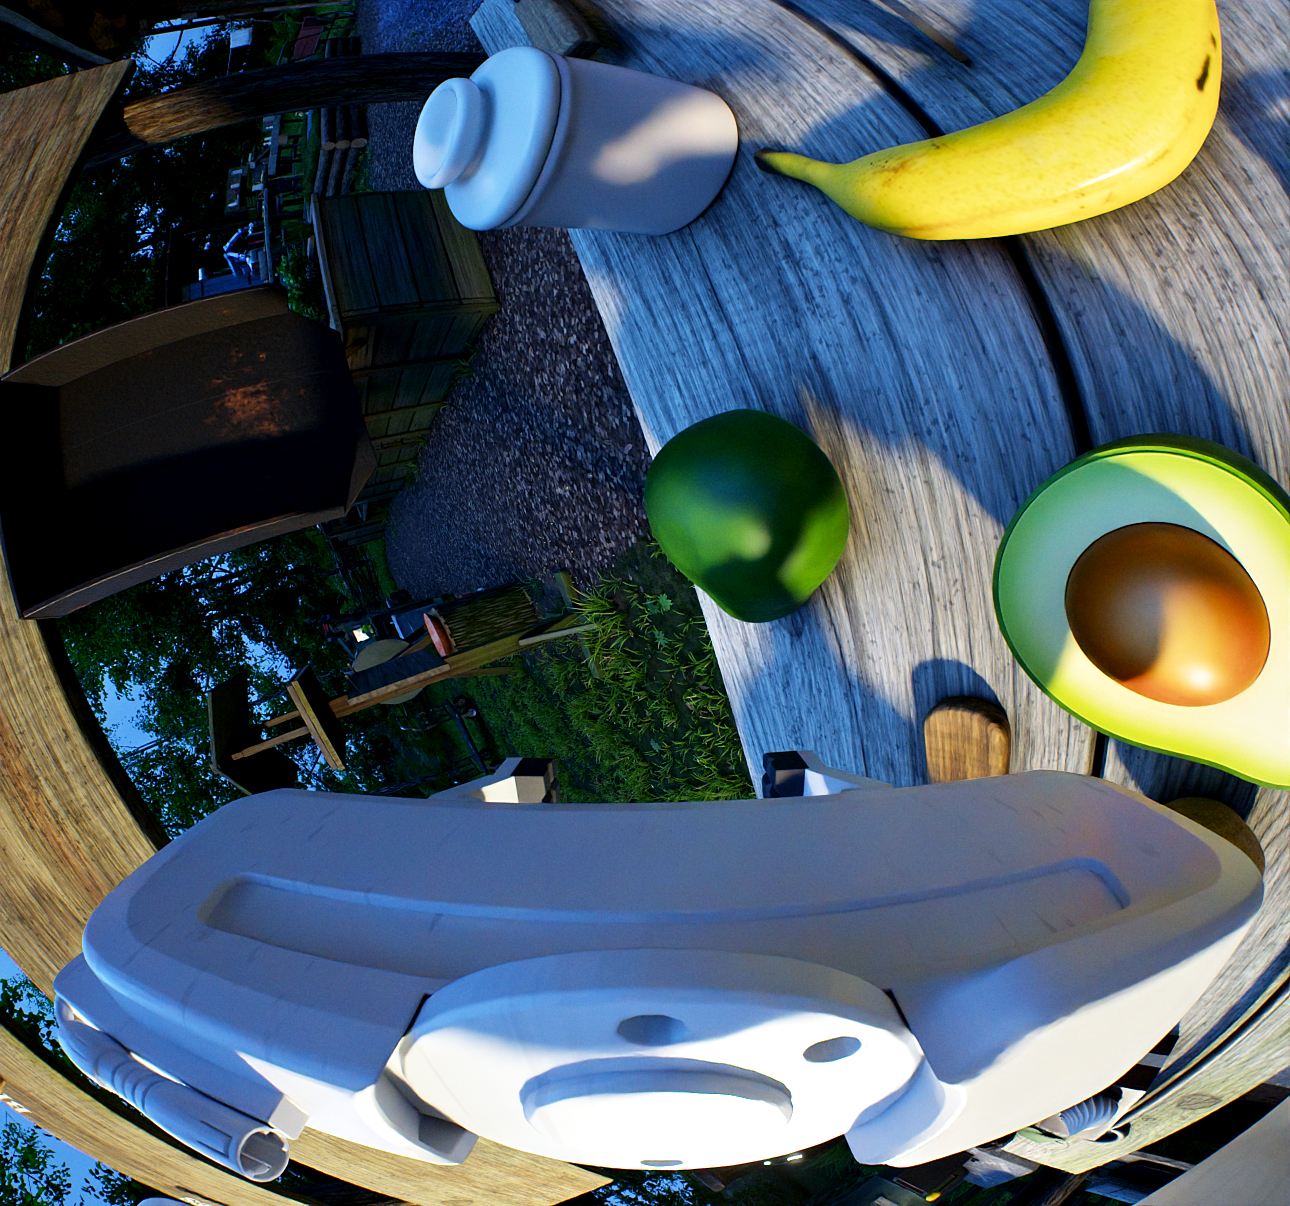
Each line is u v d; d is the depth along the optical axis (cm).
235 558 932.5
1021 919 5.2
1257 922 7.1
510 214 13.2
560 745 322.0
